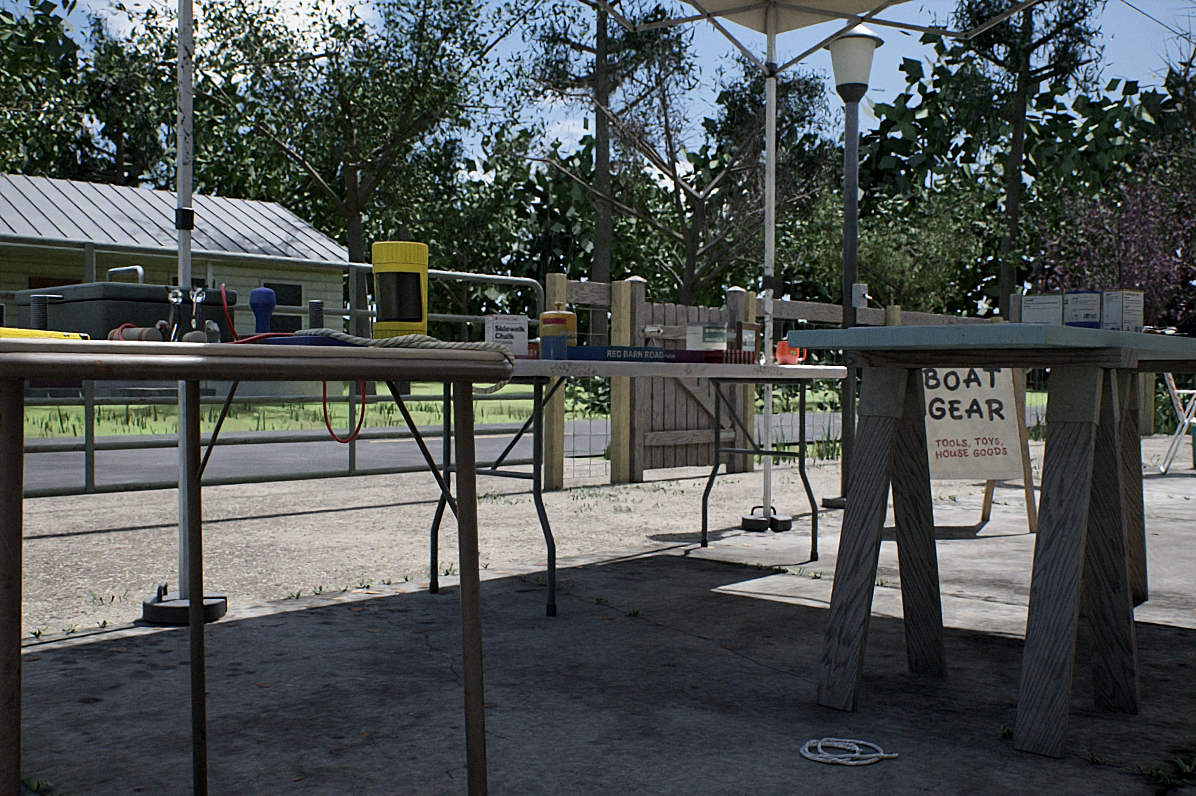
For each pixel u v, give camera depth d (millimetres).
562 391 7303
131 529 5265
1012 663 2887
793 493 7165
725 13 5136
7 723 960
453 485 7538
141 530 5248
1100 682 2480
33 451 5014
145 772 2049
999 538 5168
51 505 6201
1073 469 2252
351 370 1131
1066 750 2206
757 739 2270
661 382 8074
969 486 7703
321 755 2154
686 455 8302
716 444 4802
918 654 2775
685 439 8217
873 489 2535
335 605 3566
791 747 2222
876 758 2138
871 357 2600
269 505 6291
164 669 2770
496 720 2385
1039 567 2255
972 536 5230
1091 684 2688
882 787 2004
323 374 1112
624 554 4640
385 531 5287
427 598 3691
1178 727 2353
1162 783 2023
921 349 2486
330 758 2138
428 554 4616
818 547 4865
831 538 5141
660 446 8082
